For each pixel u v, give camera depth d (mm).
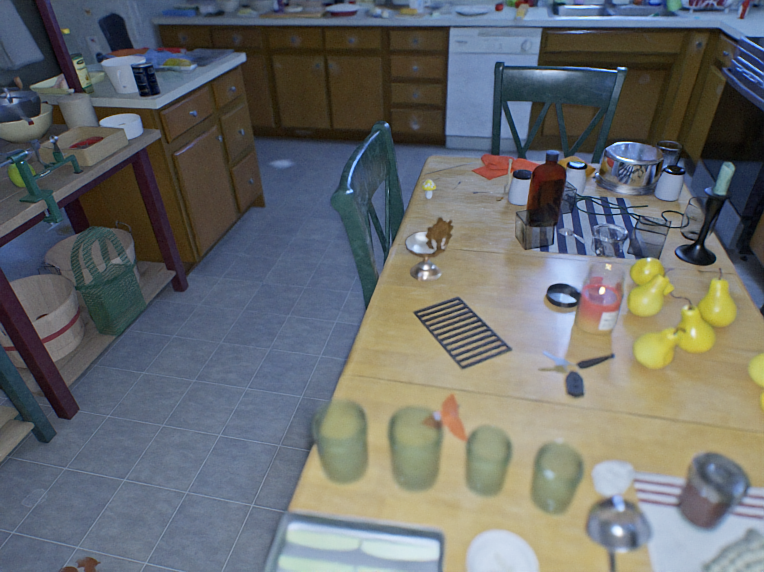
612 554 717
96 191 2452
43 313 2156
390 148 1537
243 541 1525
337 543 728
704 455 727
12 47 3738
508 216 1519
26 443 1838
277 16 3663
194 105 2386
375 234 2961
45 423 1804
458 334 1096
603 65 3487
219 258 2802
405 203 3265
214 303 2475
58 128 2175
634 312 1116
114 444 1823
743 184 2501
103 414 1936
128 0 3643
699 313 993
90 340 2096
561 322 1125
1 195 1649
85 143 1951
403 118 3878
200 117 2444
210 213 2617
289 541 746
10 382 1652
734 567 602
